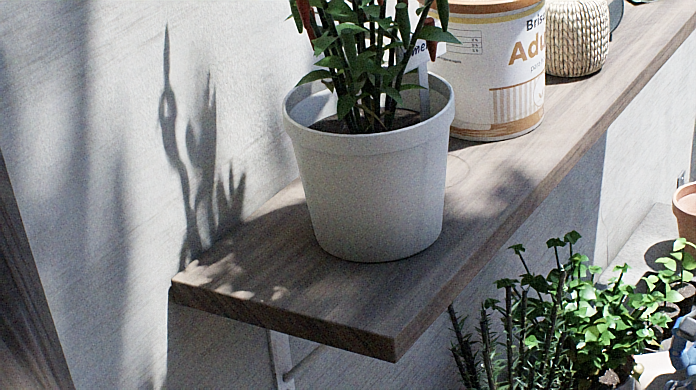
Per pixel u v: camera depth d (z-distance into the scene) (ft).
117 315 3.131
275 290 3.185
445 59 3.683
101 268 3.049
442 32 3.083
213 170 3.356
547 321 4.097
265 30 3.436
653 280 5.298
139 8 2.991
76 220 2.944
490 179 3.573
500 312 4.638
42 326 1.268
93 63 2.894
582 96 3.977
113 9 2.916
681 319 4.755
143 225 3.154
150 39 3.046
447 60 3.680
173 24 3.108
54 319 2.939
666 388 4.822
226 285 3.223
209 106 3.291
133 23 2.984
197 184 3.309
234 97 3.375
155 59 3.076
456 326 3.956
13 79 2.691
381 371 4.363
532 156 3.668
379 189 3.124
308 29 3.129
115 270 3.094
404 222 3.194
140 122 3.073
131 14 2.972
